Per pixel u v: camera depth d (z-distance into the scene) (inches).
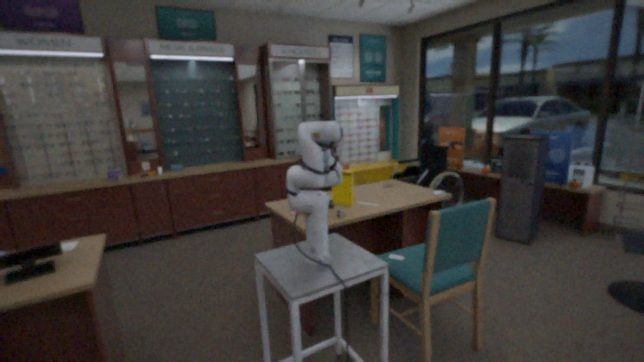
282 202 93.39
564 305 87.98
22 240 119.30
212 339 80.91
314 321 86.00
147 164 148.24
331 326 83.74
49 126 131.02
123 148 139.01
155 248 137.63
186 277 112.10
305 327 81.69
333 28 187.15
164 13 144.39
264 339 62.32
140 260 126.86
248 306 93.89
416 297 67.19
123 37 138.97
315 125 51.89
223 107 163.32
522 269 107.48
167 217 142.78
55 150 133.31
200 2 147.55
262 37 168.05
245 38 163.94
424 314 65.11
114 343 67.58
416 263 75.99
